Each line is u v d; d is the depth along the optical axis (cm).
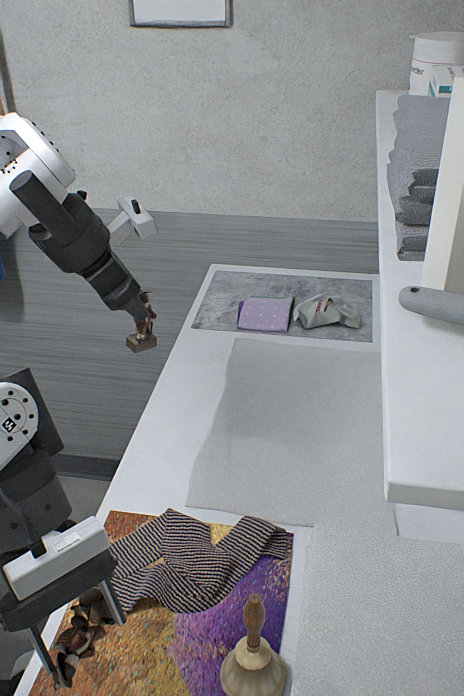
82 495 229.1
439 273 60.8
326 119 151.9
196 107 155.8
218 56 148.5
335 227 166.4
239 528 98.4
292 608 88.5
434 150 68.4
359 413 122.1
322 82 147.6
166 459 113.4
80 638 66.9
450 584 82.4
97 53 152.9
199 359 138.8
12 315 201.5
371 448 114.1
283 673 79.7
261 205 166.7
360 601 81.0
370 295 160.2
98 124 162.5
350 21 139.7
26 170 76.9
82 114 161.8
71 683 65.5
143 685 79.6
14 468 61.4
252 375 133.0
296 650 83.4
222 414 122.5
